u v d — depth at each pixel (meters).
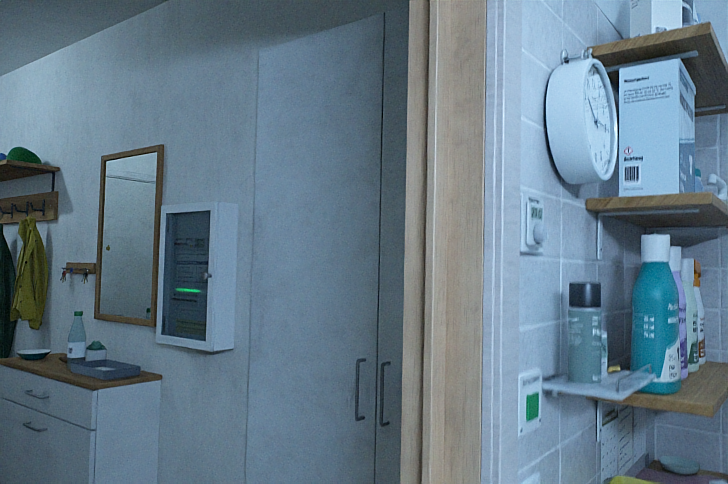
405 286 0.802
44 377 2.263
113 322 2.482
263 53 1.958
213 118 2.137
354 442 1.638
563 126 0.873
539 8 0.893
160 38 2.377
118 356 2.444
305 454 1.748
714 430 1.412
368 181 1.656
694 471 1.339
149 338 2.313
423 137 0.797
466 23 0.787
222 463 2.006
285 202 1.857
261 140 1.941
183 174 2.232
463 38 0.788
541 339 0.882
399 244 1.580
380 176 1.633
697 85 1.212
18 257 2.831
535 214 0.829
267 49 1.947
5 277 3.074
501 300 0.739
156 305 2.281
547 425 0.898
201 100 2.187
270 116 1.921
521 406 0.797
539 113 0.887
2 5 2.433
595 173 0.900
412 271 0.796
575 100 0.861
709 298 1.433
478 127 0.768
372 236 1.637
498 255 0.744
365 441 1.615
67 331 2.724
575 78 0.874
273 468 1.827
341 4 1.782
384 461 1.573
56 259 2.828
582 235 1.045
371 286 1.630
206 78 2.175
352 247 1.679
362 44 1.696
